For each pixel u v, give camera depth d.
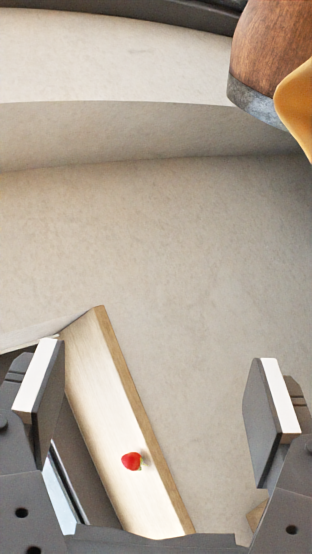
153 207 0.841
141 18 0.739
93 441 0.791
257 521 0.685
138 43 0.714
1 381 0.780
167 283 0.797
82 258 0.726
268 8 0.325
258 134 0.956
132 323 0.732
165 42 0.756
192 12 0.767
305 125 0.161
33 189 0.721
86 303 0.702
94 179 0.793
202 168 0.952
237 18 0.826
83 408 0.790
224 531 0.678
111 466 0.758
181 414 0.719
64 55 0.614
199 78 0.764
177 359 0.753
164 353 0.744
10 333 0.637
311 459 0.097
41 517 0.071
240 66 0.366
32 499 0.075
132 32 0.718
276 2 0.318
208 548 0.075
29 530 0.068
